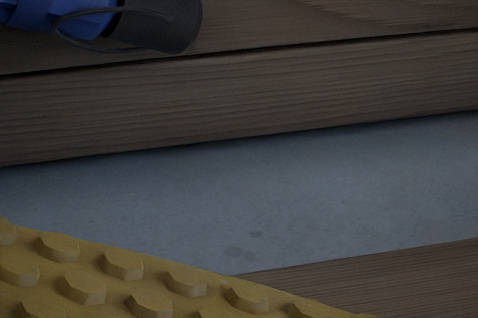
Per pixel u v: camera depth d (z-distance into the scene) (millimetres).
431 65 894
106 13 735
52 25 727
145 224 824
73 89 821
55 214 825
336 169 883
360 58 872
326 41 864
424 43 880
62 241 81
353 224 839
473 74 911
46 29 734
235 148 893
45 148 844
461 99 923
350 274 722
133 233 817
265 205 848
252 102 869
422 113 920
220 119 871
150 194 848
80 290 76
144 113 849
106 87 827
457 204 863
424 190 872
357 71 879
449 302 710
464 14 874
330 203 854
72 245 81
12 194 837
